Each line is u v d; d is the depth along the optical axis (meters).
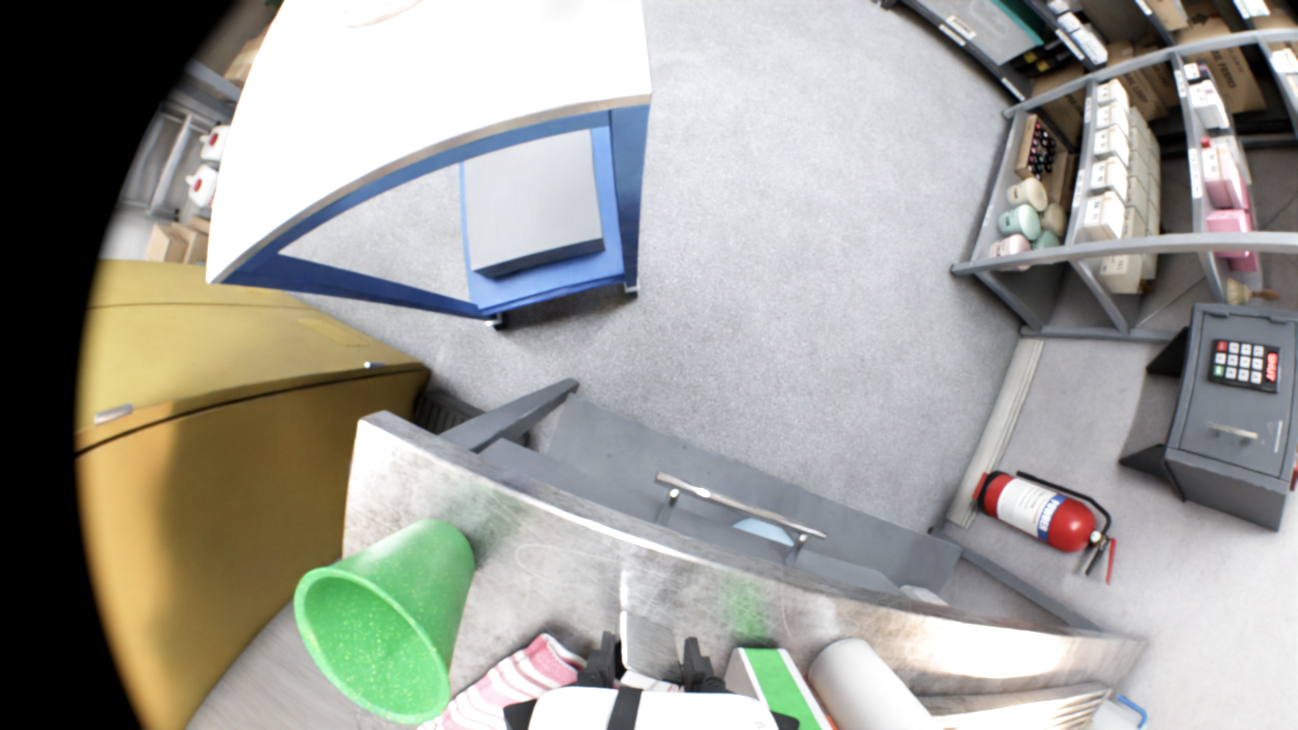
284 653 0.317
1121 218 0.753
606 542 0.235
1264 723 0.248
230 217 0.093
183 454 0.140
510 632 0.226
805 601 0.283
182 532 0.133
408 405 0.836
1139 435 0.889
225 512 0.232
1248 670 0.364
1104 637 0.506
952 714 0.327
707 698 0.158
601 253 0.794
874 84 1.078
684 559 0.251
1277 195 0.409
